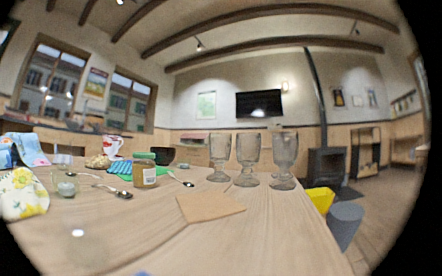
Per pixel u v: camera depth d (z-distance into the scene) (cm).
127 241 8.5
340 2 56.6
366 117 121.2
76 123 109.5
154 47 232.1
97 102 173.6
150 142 286.1
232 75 287.6
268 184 31.9
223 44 239.9
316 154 138.9
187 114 330.6
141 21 164.9
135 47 235.1
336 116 165.2
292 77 220.6
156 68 306.5
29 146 12.9
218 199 23.5
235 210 18.6
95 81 165.8
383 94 86.5
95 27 141.3
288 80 224.5
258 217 16.0
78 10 85.1
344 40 119.6
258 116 240.8
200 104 314.6
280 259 6.2
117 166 37.3
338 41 128.5
